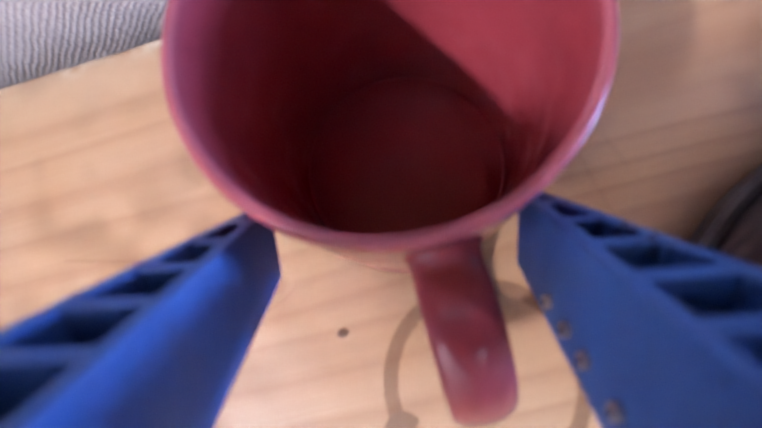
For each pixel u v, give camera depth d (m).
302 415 0.158
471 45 0.136
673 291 0.053
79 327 0.057
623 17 0.172
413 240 0.067
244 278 0.083
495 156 0.164
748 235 0.131
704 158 0.159
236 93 0.105
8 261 0.181
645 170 0.161
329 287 0.165
